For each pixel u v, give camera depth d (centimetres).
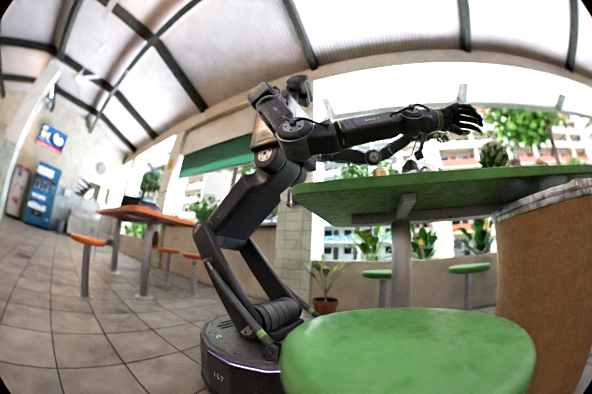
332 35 226.2
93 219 413.0
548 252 18.6
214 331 53.6
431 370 9.3
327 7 190.7
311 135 42.0
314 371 11.7
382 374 10.5
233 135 306.0
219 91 336.8
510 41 118.4
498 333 10.3
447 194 47.3
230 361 37.9
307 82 83.3
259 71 295.1
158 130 445.6
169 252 197.9
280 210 215.5
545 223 20.7
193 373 51.6
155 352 56.8
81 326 44.4
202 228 73.4
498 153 38.4
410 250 63.8
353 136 41.6
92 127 390.3
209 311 135.4
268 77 303.4
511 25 96.1
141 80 311.9
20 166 164.3
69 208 353.8
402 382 8.8
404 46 211.5
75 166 375.0
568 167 19.7
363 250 181.4
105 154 483.9
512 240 30.9
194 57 274.6
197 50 263.4
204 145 335.6
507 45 127.1
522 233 27.4
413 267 147.0
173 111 387.6
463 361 8.8
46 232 223.2
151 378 38.9
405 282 60.1
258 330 45.9
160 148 447.8
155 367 46.3
